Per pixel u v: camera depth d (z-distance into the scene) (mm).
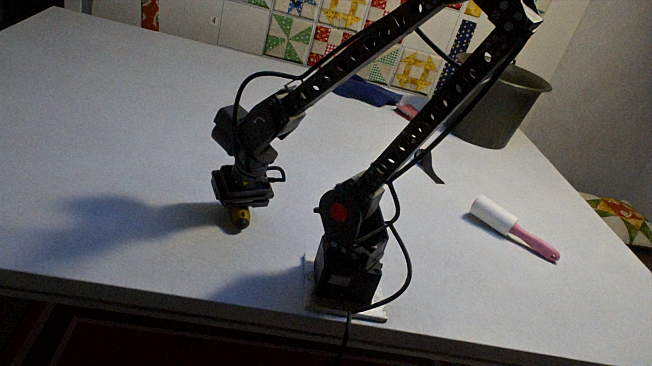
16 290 771
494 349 870
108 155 1058
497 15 588
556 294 1051
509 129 1660
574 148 2321
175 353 1662
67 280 751
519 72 1778
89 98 1254
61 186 929
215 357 1689
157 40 1756
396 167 747
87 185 952
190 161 1123
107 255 809
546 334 929
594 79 2160
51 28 1589
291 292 847
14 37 1453
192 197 1007
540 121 2249
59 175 956
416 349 884
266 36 1998
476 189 1392
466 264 1058
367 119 1635
